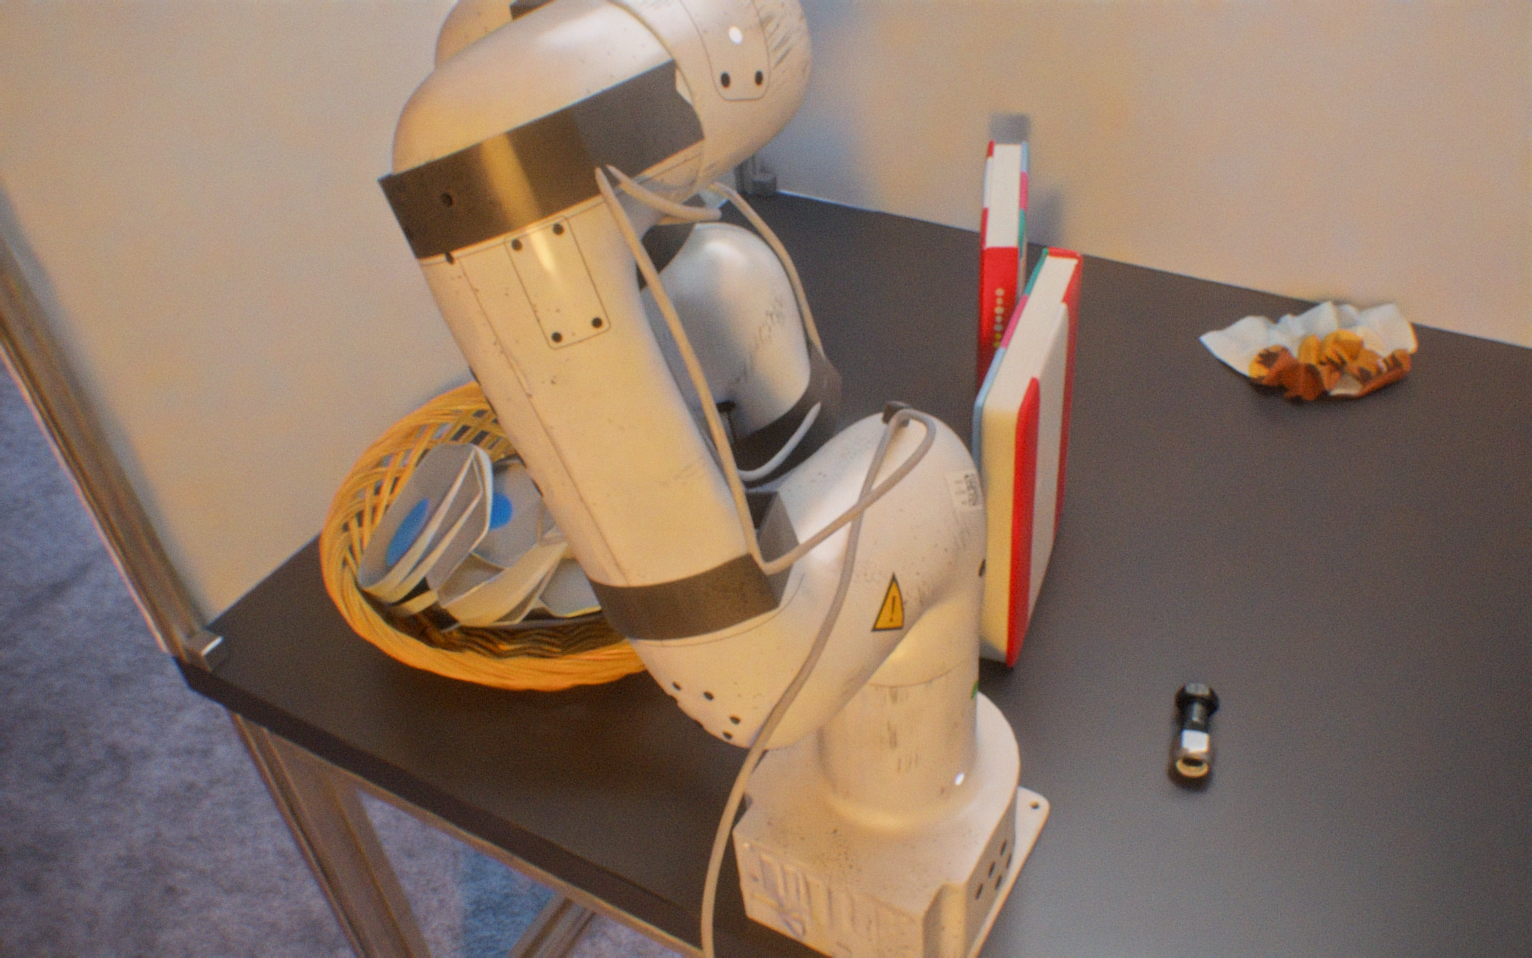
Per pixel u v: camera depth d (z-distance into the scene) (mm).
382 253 939
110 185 746
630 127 410
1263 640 820
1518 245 996
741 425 635
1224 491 930
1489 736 752
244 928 1631
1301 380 991
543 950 1333
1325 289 1095
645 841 735
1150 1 1028
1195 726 749
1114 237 1166
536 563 807
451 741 800
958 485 540
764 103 466
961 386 1048
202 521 866
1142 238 1153
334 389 935
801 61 479
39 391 726
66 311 743
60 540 2240
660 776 769
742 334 577
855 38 1180
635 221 425
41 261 723
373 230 926
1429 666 795
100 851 1735
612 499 434
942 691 591
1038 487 764
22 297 699
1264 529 897
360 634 876
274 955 1599
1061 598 859
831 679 481
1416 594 841
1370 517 899
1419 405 991
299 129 848
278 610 899
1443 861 692
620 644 761
